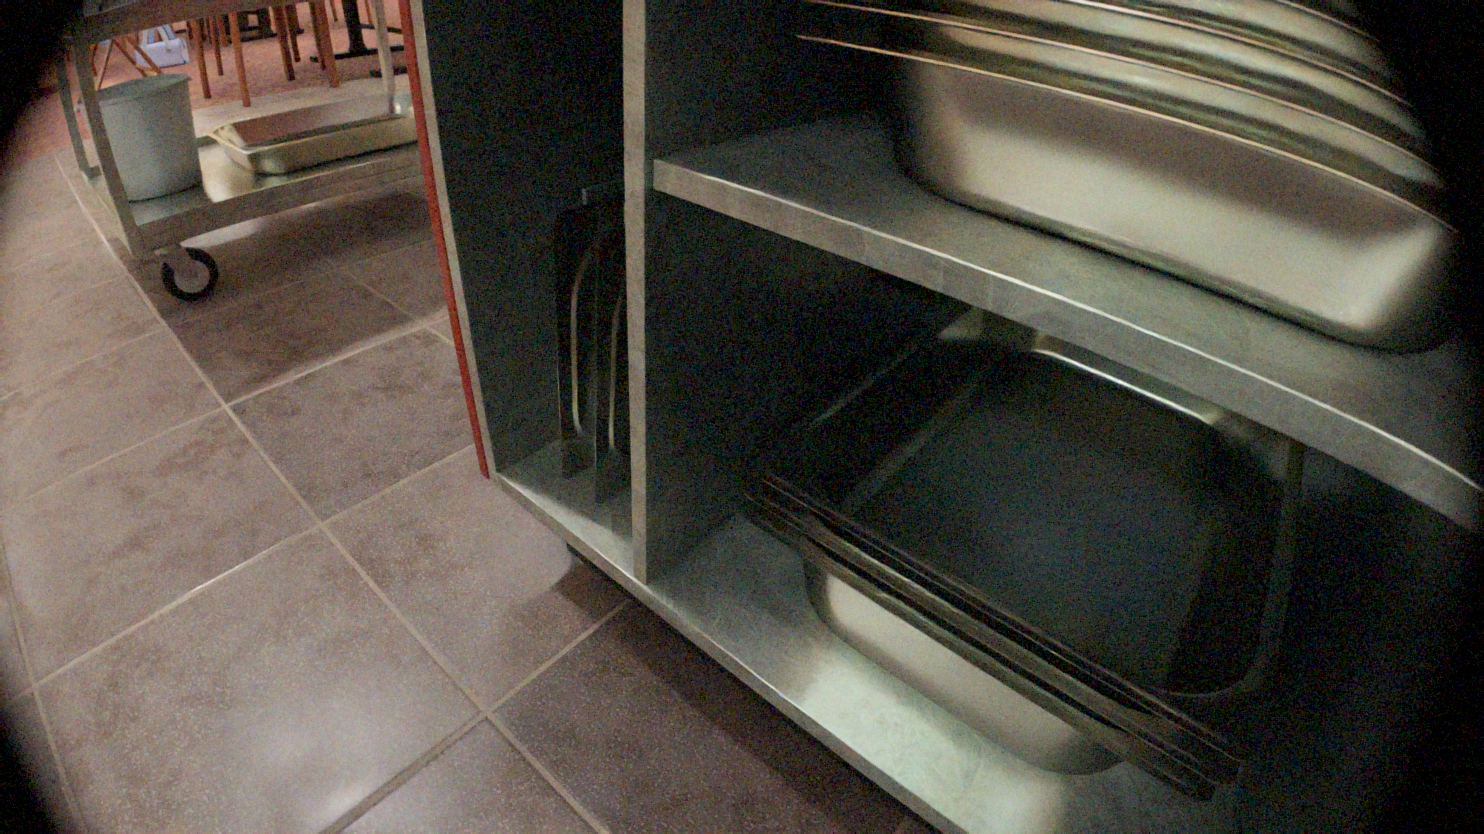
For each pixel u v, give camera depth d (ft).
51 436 2.720
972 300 0.847
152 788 1.619
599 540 1.875
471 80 1.445
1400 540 1.192
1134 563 1.713
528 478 2.058
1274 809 1.141
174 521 2.398
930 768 1.410
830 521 1.416
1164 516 1.867
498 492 2.658
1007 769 1.412
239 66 7.567
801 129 1.325
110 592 2.109
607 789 1.776
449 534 2.465
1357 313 0.697
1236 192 0.711
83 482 2.513
